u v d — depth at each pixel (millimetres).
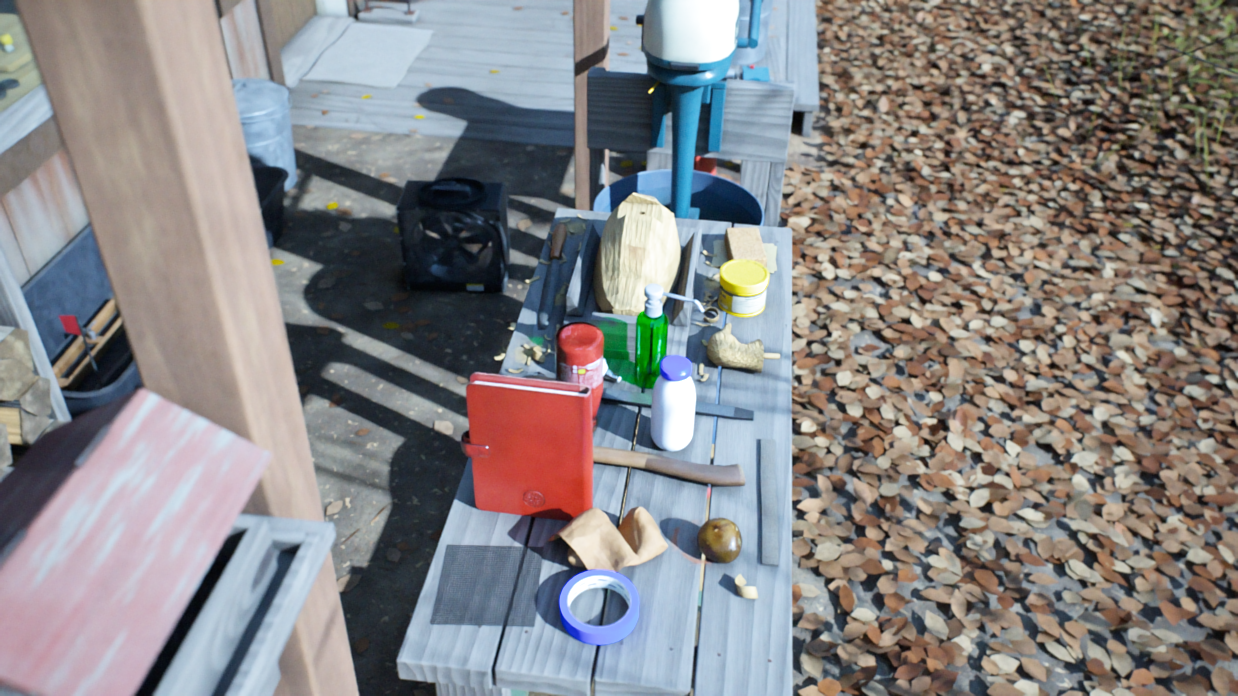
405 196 3158
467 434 1407
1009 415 3091
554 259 1958
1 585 682
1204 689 2387
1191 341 3576
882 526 2602
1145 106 4880
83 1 699
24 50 3188
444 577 1371
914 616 2423
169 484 788
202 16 766
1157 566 2726
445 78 4552
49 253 3038
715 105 2483
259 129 3559
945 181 4490
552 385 1342
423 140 4096
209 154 791
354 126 4168
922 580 2514
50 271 2987
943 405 3014
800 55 5229
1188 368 3455
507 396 1336
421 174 3880
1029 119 4970
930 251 3678
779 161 2574
